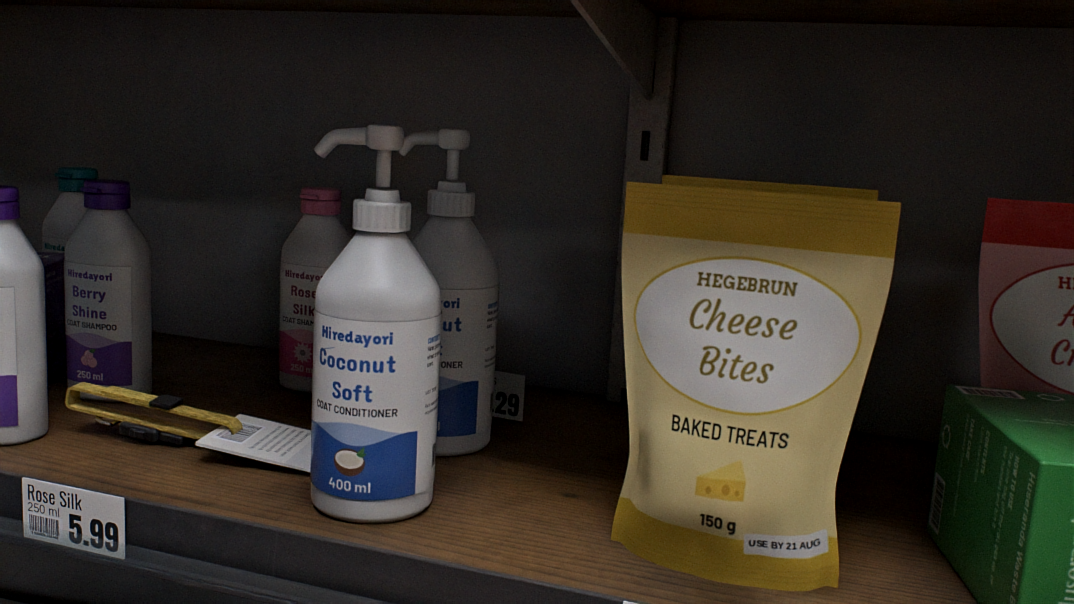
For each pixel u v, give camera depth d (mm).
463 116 759
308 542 462
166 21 830
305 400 694
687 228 451
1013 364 520
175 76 836
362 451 477
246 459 568
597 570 450
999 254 525
